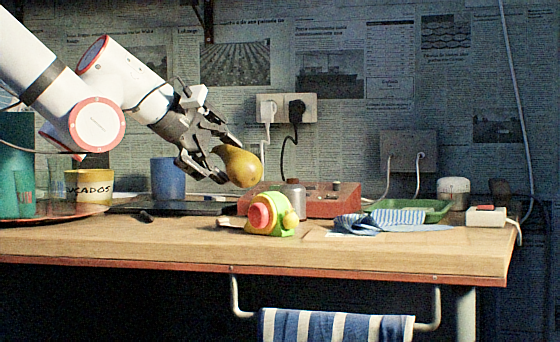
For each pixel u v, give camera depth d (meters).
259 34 1.907
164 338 2.029
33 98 1.174
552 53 1.723
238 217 1.524
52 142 1.315
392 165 1.793
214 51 1.943
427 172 1.772
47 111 1.185
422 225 1.339
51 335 1.607
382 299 1.862
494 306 1.663
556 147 1.732
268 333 1.196
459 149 1.789
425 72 1.800
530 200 1.754
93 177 1.666
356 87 1.848
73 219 1.497
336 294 1.893
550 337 1.760
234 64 1.929
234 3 1.919
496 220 1.347
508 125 1.757
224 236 1.287
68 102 1.181
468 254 1.108
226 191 1.957
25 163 1.524
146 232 1.342
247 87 1.923
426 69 1.799
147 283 1.987
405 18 1.807
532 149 1.746
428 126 1.805
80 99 1.189
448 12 1.779
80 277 1.703
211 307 1.987
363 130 1.850
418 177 1.694
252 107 1.923
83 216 1.477
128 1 1.998
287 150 1.906
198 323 1.999
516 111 1.751
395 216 1.394
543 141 1.739
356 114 1.852
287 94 1.856
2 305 1.463
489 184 1.579
